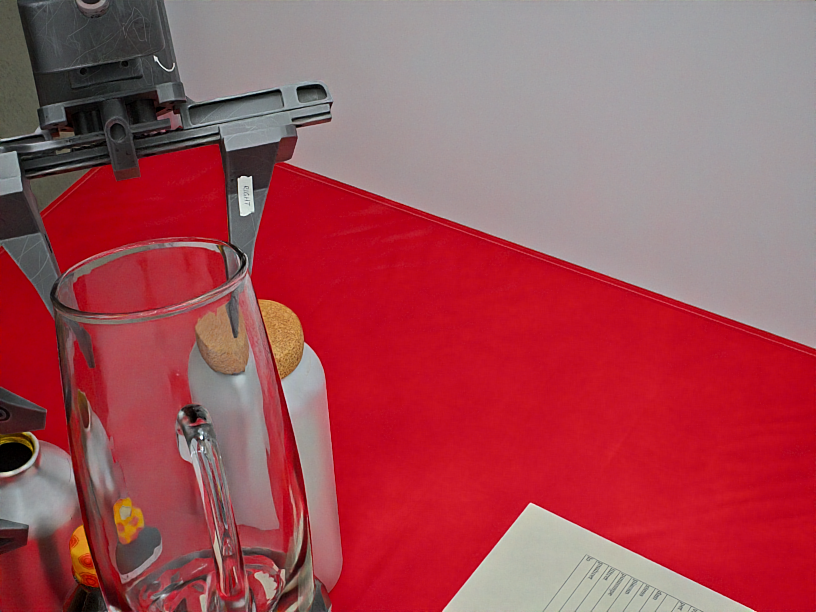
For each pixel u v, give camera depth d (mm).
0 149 637
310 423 918
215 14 1286
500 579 1030
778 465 1092
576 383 1153
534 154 1198
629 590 1020
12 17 1839
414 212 1297
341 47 1235
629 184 1168
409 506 1076
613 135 1148
